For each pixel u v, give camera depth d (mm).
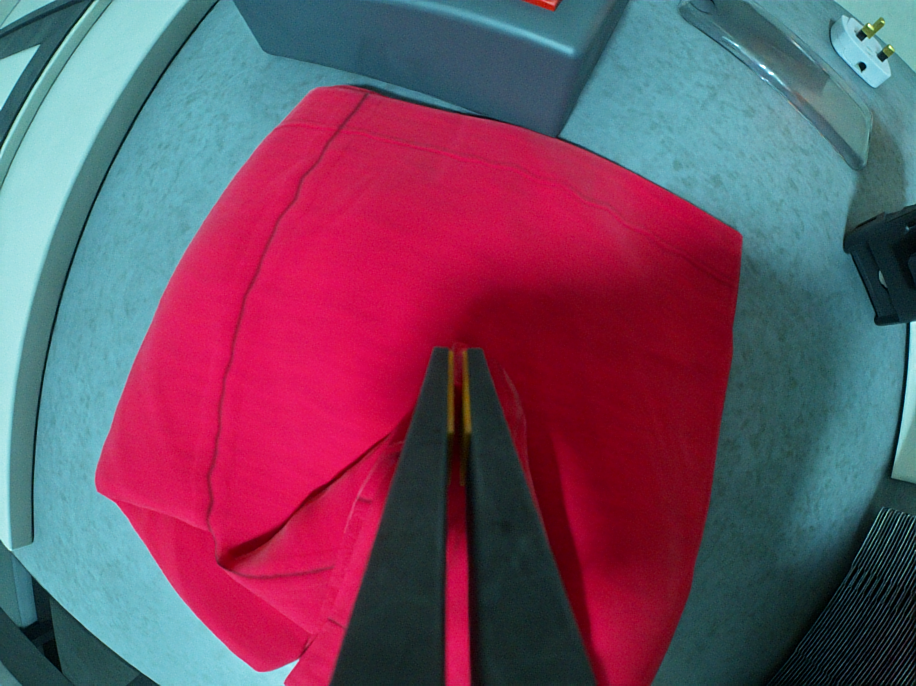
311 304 116
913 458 131
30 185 133
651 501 112
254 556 116
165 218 151
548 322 129
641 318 136
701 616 134
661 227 143
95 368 146
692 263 142
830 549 134
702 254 142
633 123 152
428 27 109
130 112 150
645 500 111
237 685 132
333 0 107
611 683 98
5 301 127
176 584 123
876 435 138
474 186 131
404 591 51
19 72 131
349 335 116
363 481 114
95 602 135
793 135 152
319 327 116
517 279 128
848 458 138
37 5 157
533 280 128
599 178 141
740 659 131
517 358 128
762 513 137
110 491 115
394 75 143
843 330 143
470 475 75
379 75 147
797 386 142
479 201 129
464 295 124
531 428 125
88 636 399
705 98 153
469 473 78
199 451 120
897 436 138
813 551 135
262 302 117
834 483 137
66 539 138
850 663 88
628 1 153
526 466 103
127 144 155
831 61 158
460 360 95
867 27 125
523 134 141
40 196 131
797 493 138
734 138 151
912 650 62
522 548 58
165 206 151
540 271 129
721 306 140
